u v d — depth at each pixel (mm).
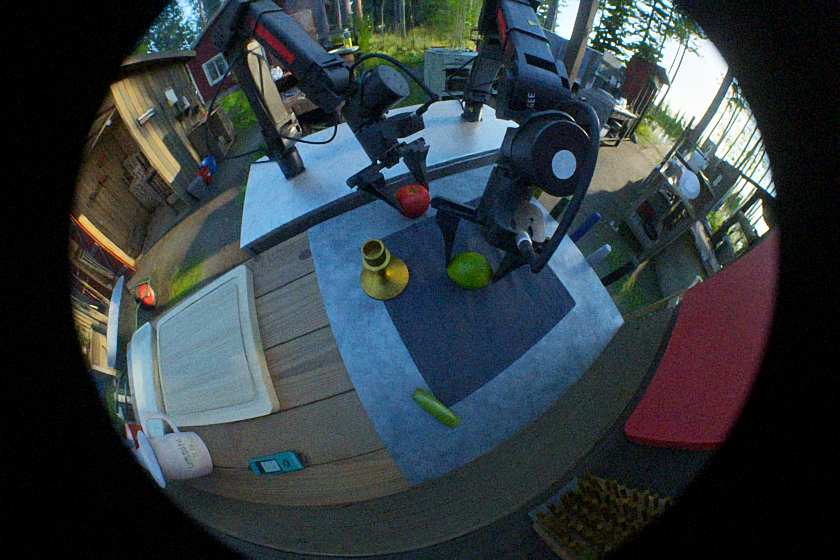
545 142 116
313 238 353
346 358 256
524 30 123
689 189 639
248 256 1274
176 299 990
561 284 316
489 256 341
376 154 286
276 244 370
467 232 364
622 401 116
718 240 639
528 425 206
